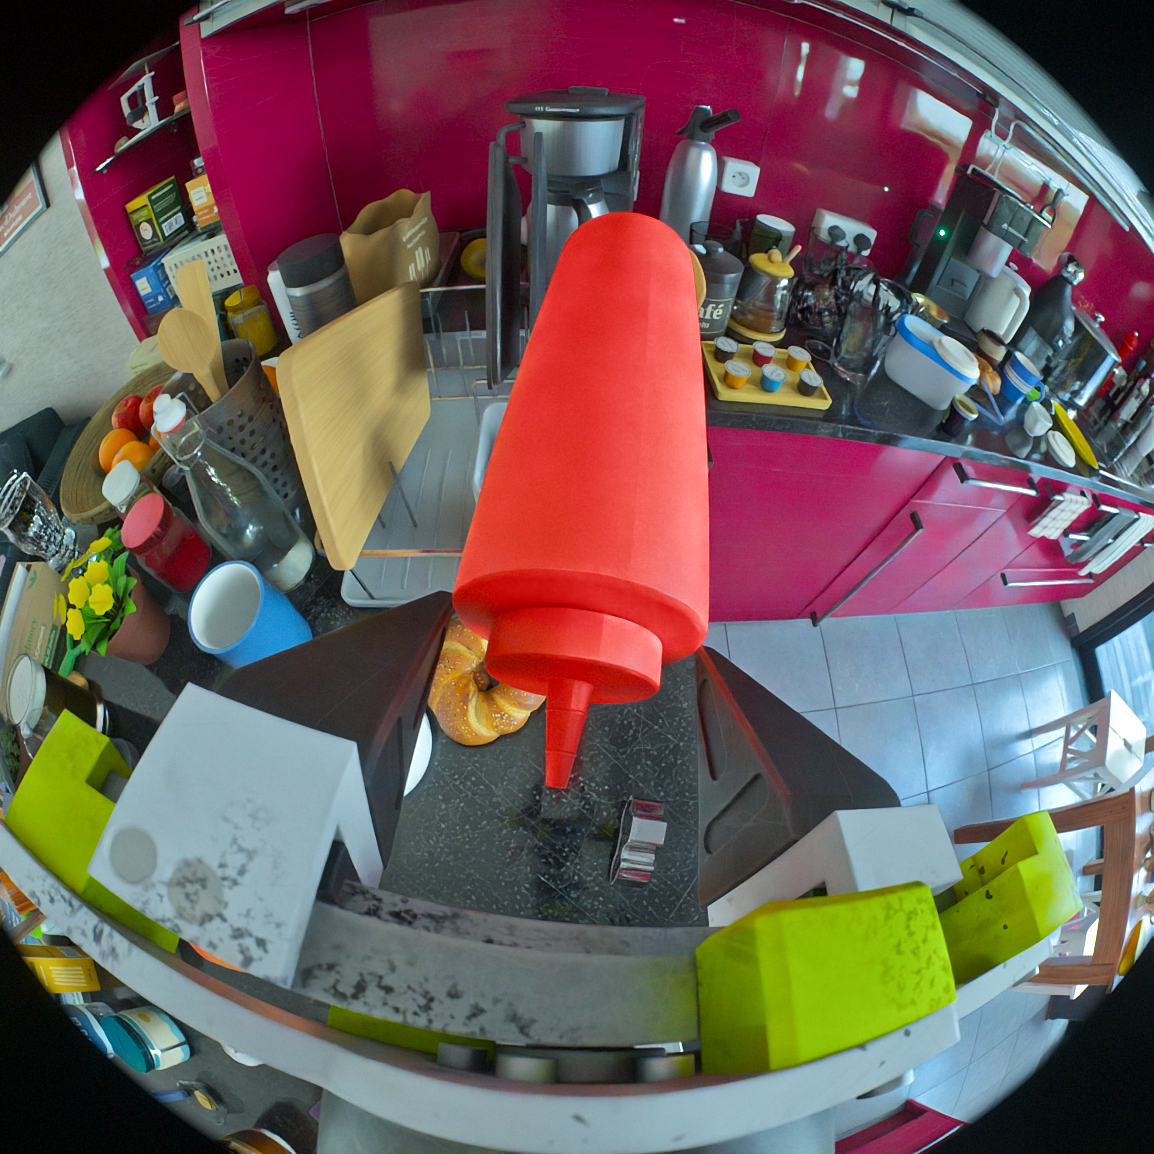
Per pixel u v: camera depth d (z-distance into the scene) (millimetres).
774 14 370
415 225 594
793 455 685
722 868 73
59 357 798
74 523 467
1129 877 332
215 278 565
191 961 240
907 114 491
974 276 669
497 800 363
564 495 87
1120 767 722
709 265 547
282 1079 189
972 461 665
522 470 94
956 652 1405
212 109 277
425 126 618
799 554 958
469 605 97
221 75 245
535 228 332
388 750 61
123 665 380
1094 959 302
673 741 393
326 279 457
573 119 404
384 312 365
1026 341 781
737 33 431
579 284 126
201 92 239
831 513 823
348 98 521
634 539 85
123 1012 137
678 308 127
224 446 364
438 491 501
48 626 361
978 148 486
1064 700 1294
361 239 549
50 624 365
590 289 123
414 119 600
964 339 721
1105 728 827
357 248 553
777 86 526
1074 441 666
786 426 603
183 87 320
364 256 563
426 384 526
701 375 127
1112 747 762
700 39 457
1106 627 1197
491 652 92
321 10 278
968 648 1413
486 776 372
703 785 91
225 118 313
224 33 179
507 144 678
